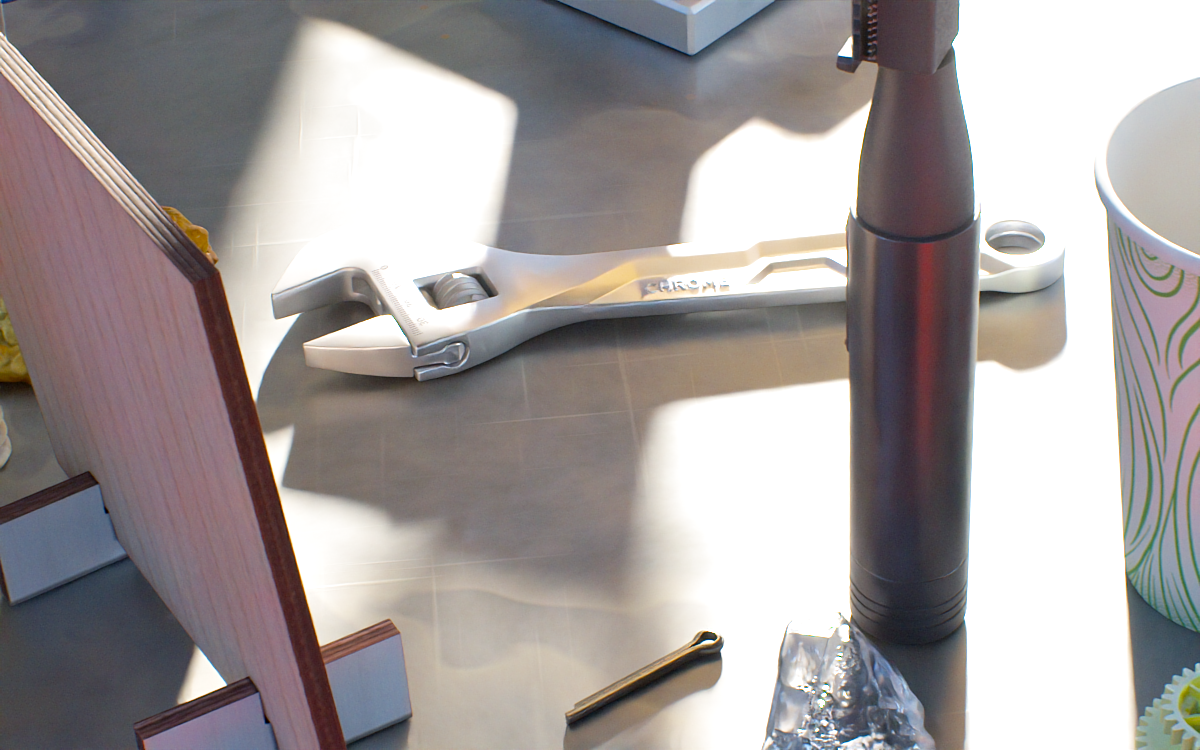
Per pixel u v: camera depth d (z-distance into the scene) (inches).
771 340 27.79
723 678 24.02
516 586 25.08
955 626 24.24
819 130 30.78
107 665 24.52
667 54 32.20
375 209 29.97
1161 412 22.74
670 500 25.92
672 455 26.44
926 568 23.60
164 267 19.08
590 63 32.12
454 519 25.85
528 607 24.85
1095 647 24.10
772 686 23.91
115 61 32.67
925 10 20.33
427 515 25.92
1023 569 24.93
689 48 32.00
